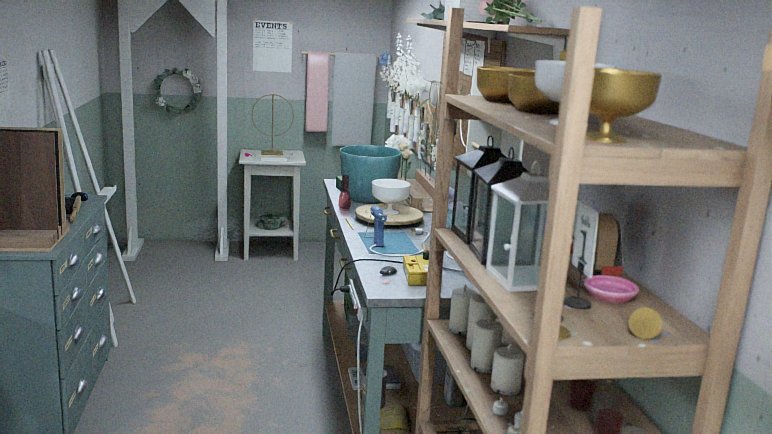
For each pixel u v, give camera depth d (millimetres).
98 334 3370
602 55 2060
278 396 3441
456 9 2020
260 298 4590
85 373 3123
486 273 1818
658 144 1387
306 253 5493
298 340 4038
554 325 1361
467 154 2080
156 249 5380
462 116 2089
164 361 3710
